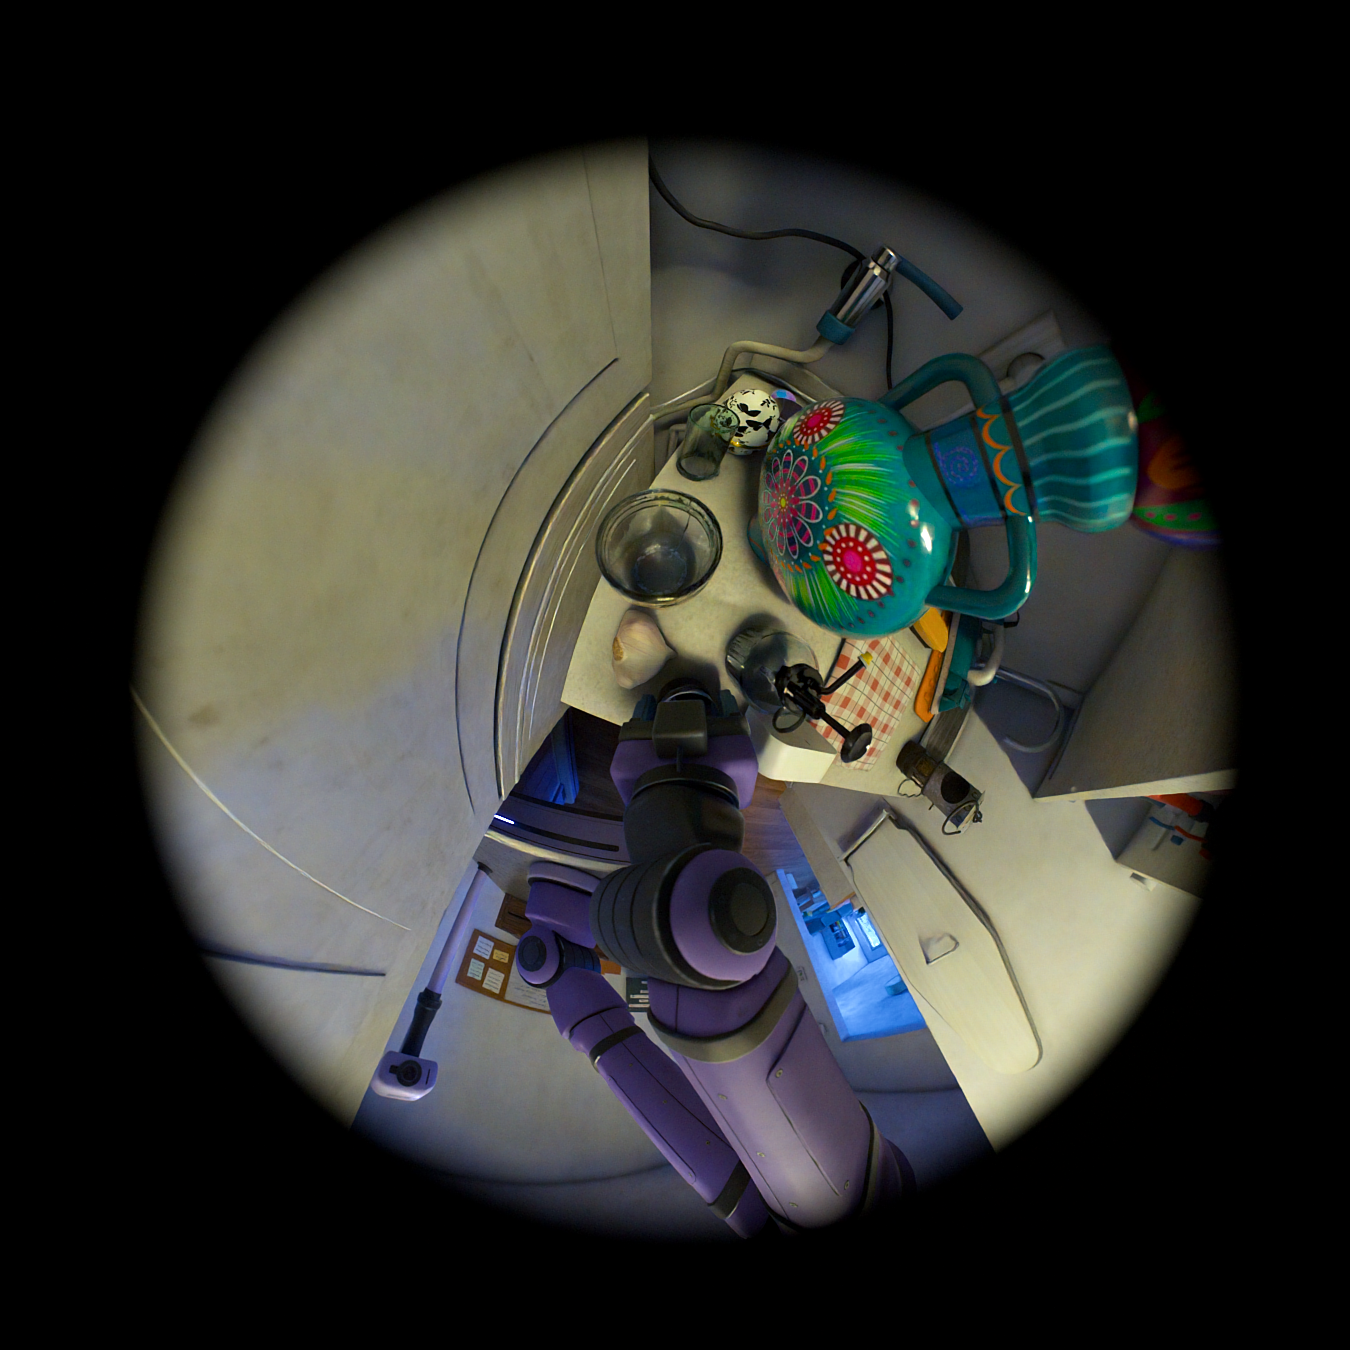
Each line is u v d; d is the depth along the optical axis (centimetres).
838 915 275.7
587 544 24.9
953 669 25.2
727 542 21.8
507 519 9.4
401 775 5.5
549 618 25.3
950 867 25.7
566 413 6.0
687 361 10.4
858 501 6.5
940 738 51.3
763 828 172.9
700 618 24.3
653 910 5.3
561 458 9.6
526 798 41.9
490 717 17.9
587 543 24.7
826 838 92.3
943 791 22.0
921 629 23.5
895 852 49.1
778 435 9.0
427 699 8.0
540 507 11.9
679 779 12.3
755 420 10.2
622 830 41.6
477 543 7.9
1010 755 20.4
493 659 15.9
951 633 25.2
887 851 52.8
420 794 7.1
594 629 23.5
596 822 41.9
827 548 10.0
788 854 200.4
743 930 5.2
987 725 33.1
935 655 28.7
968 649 21.5
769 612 24.7
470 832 14.2
